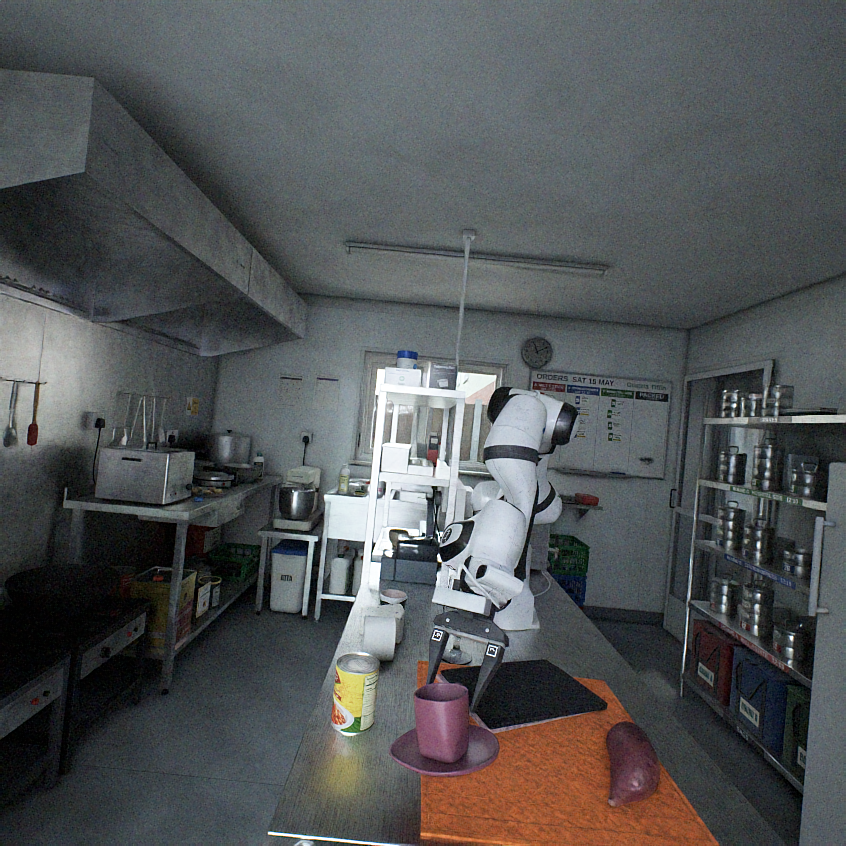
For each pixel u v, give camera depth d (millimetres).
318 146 1857
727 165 1729
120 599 2343
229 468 3491
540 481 1318
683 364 4091
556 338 4102
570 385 4083
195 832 1670
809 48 1209
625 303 3524
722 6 1118
